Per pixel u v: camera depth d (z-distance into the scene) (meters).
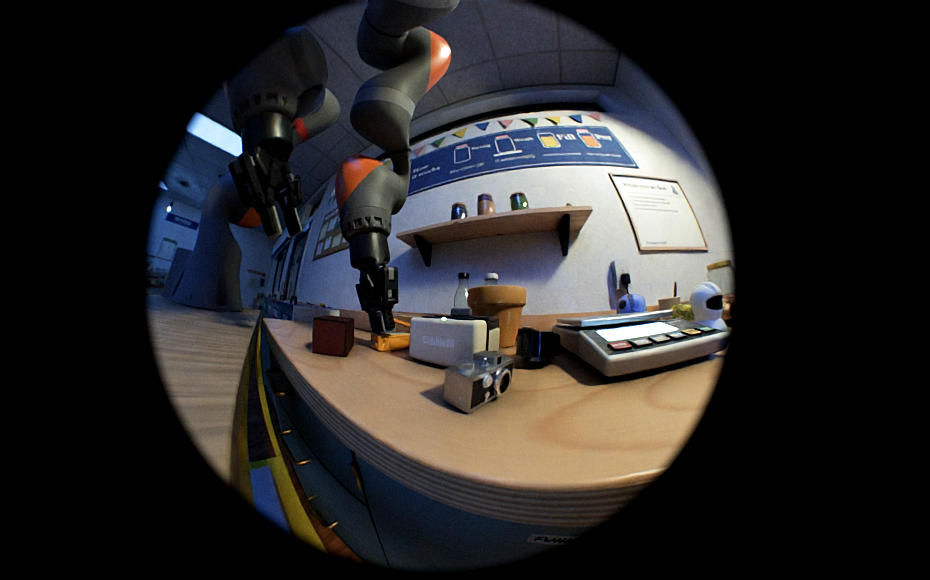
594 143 0.465
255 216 0.298
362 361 0.183
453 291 0.701
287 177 0.135
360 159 0.244
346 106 0.982
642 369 0.064
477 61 0.593
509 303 0.302
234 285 0.241
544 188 0.594
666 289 0.261
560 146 0.566
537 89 0.688
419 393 0.118
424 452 0.051
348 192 0.240
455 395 0.098
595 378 0.100
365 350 0.240
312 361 0.142
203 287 0.138
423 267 0.794
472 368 0.105
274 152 0.103
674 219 0.233
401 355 0.238
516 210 0.493
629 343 0.090
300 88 0.082
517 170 0.669
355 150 1.655
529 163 0.639
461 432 0.068
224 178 0.157
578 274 0.484
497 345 0.261
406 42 0.102
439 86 0.889
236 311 0.236
